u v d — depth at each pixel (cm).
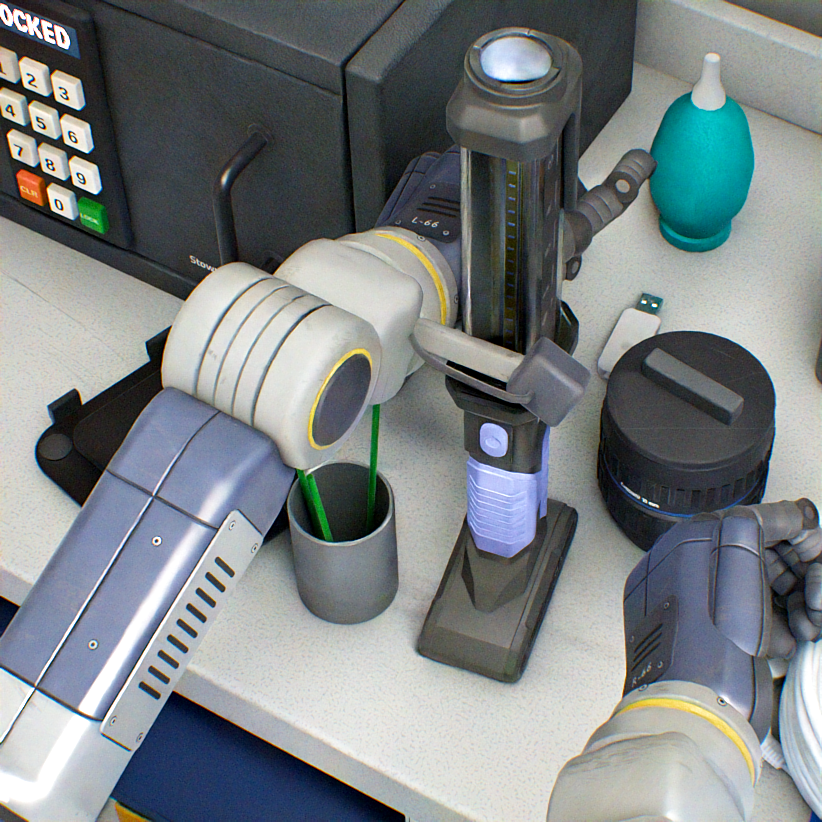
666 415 98.0
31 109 107.8
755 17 120.1
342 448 109.2
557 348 83.6
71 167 109.8
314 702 100.0
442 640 99.5
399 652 101.6
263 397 80.9
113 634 78.6
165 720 141.2
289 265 87.3
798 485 107.1
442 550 105.2
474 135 76.2
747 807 74.2
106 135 106.9
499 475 93.3
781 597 87.9
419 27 95.1
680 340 100.7
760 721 76.9
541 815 96.0
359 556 98.0
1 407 111.4
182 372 82.5
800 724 92.9
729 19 120.1
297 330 81.1
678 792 71.4
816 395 110.6
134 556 79.6
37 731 77.8
